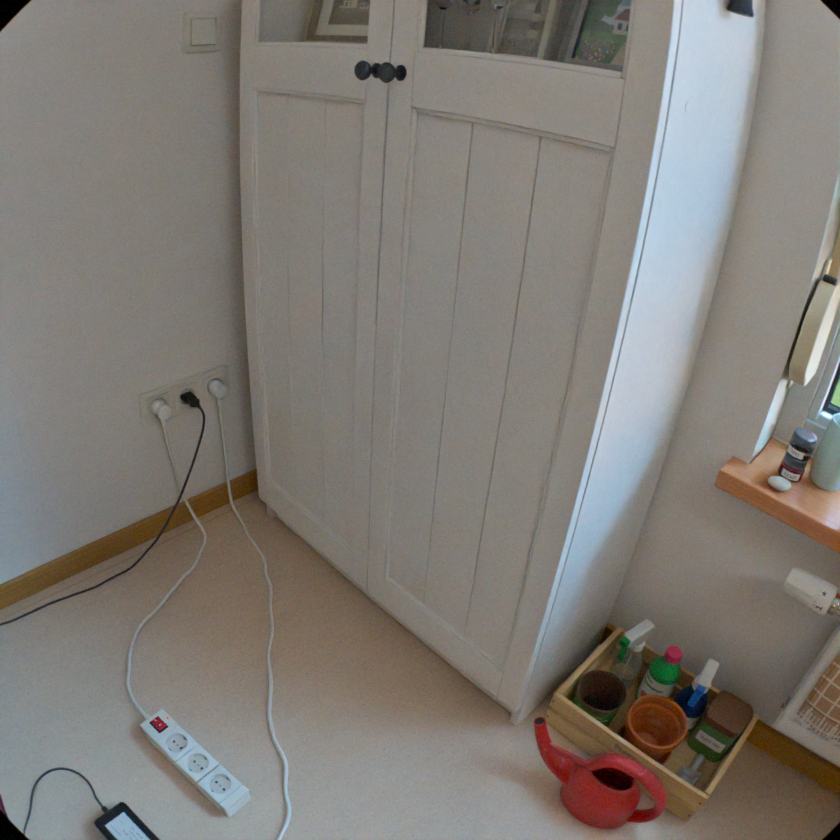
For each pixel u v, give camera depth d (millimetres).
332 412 1203
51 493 1251
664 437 1016
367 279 992
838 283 830
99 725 1049
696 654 1168
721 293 919
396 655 1278
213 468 1562
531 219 754
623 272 683
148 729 1024
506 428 901
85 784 936
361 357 1069
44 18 817
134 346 1268
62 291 1102
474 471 978
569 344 778
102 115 1006
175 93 1089
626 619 1272
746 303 895
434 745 1107
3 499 1167
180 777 991
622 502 994
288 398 1304
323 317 1123
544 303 784
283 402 1324
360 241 973
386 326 997
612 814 933
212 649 1242
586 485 847
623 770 913
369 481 1178
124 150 1071
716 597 1097
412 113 816
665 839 943
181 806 943
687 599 1146
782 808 968
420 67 774
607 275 698
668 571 1159
